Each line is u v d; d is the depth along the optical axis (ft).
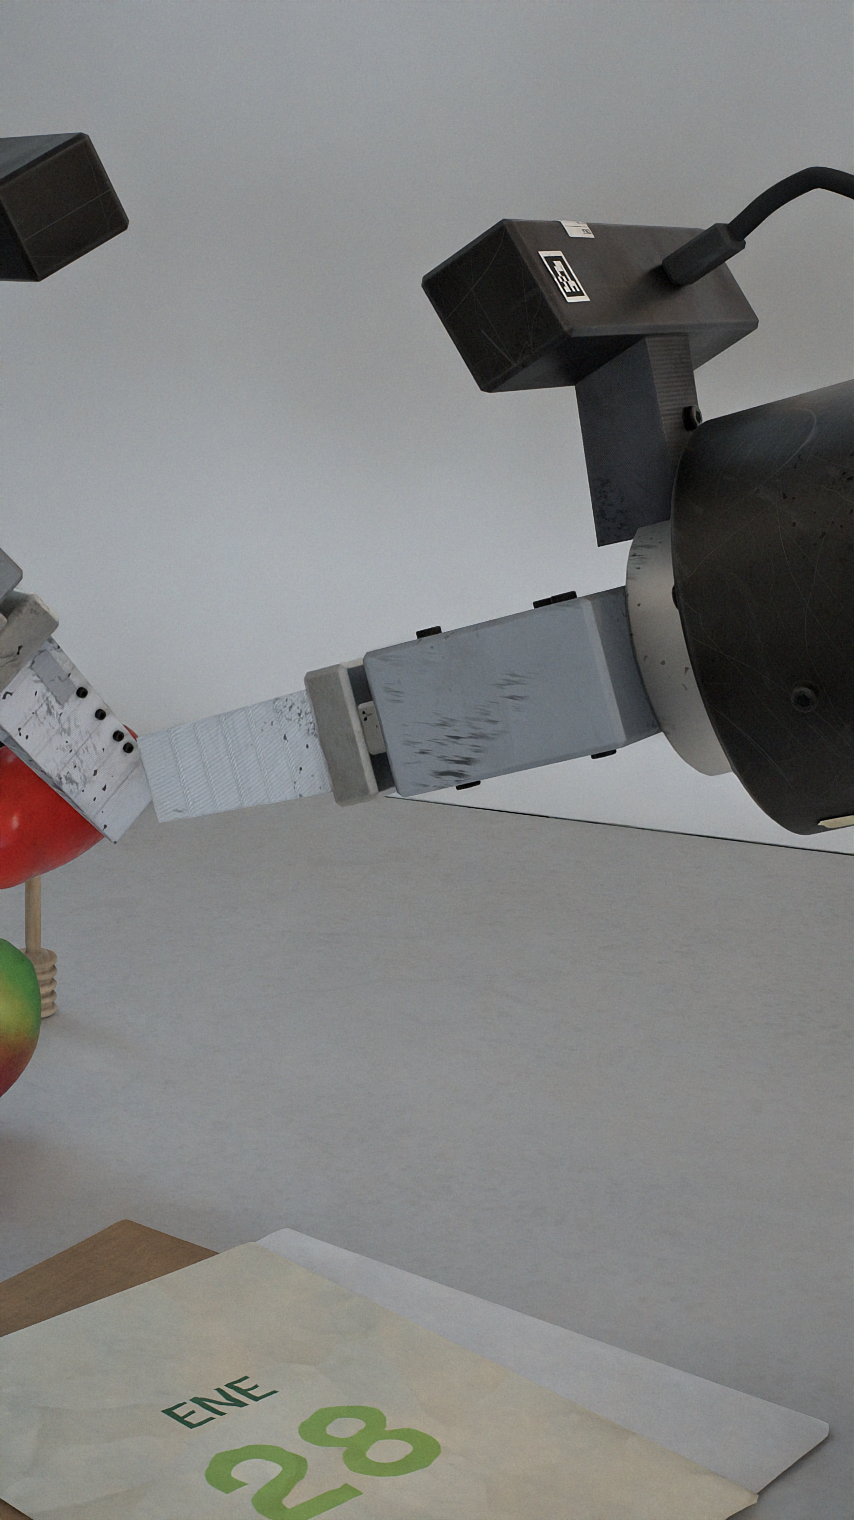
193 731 2.268
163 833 4.703
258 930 4.249
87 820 2.435
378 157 4.686
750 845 4.777
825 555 1.957
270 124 4.726
